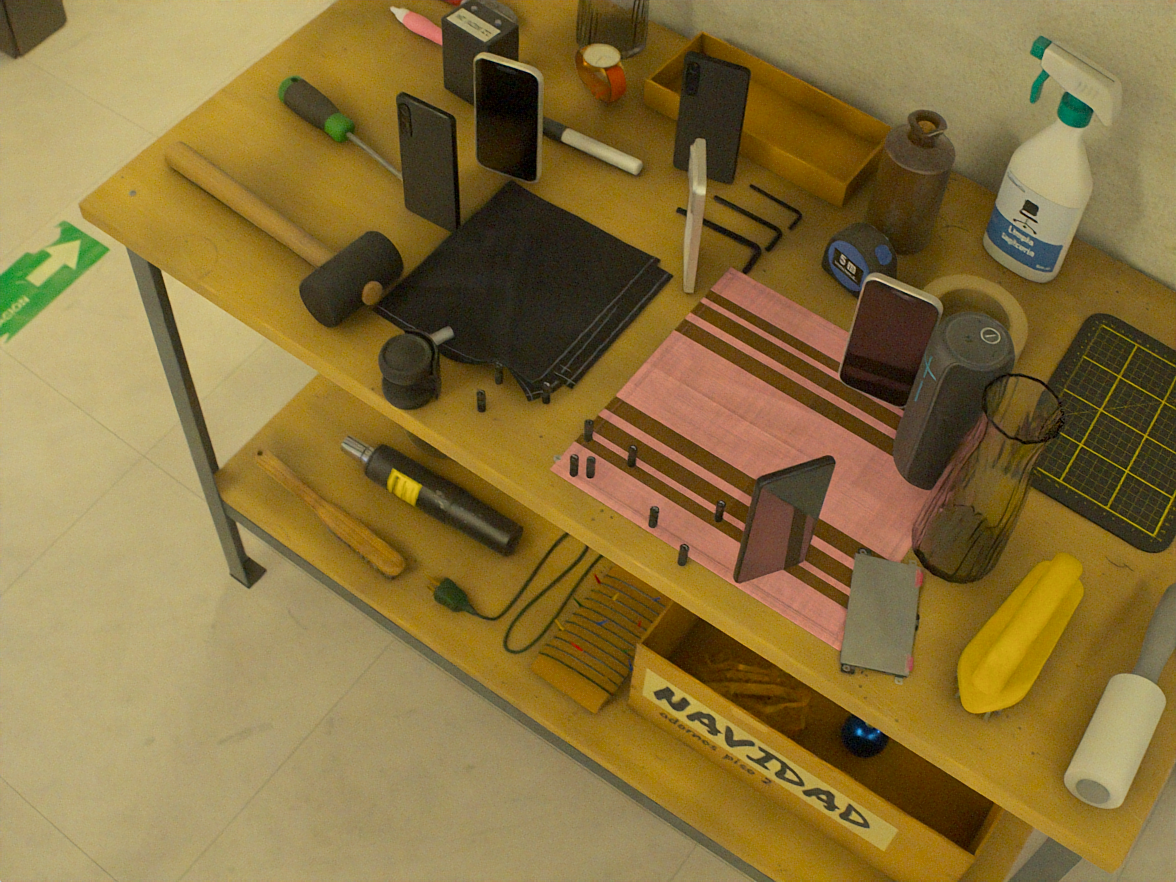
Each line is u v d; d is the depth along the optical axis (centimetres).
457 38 147.4
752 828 166.3
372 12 162.6
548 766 196.5
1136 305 141.1
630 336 136.5
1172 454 130.4
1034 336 138.2
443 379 133.0
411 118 133.3
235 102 153.5
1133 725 109.5
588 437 128.7
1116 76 131.8
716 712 160.4
